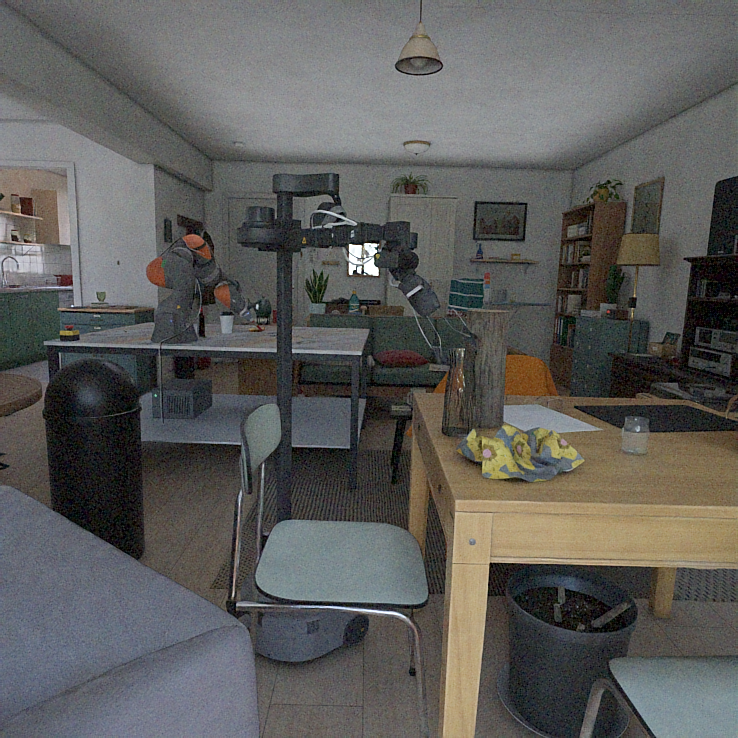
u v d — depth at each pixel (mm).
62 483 1992
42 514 898
